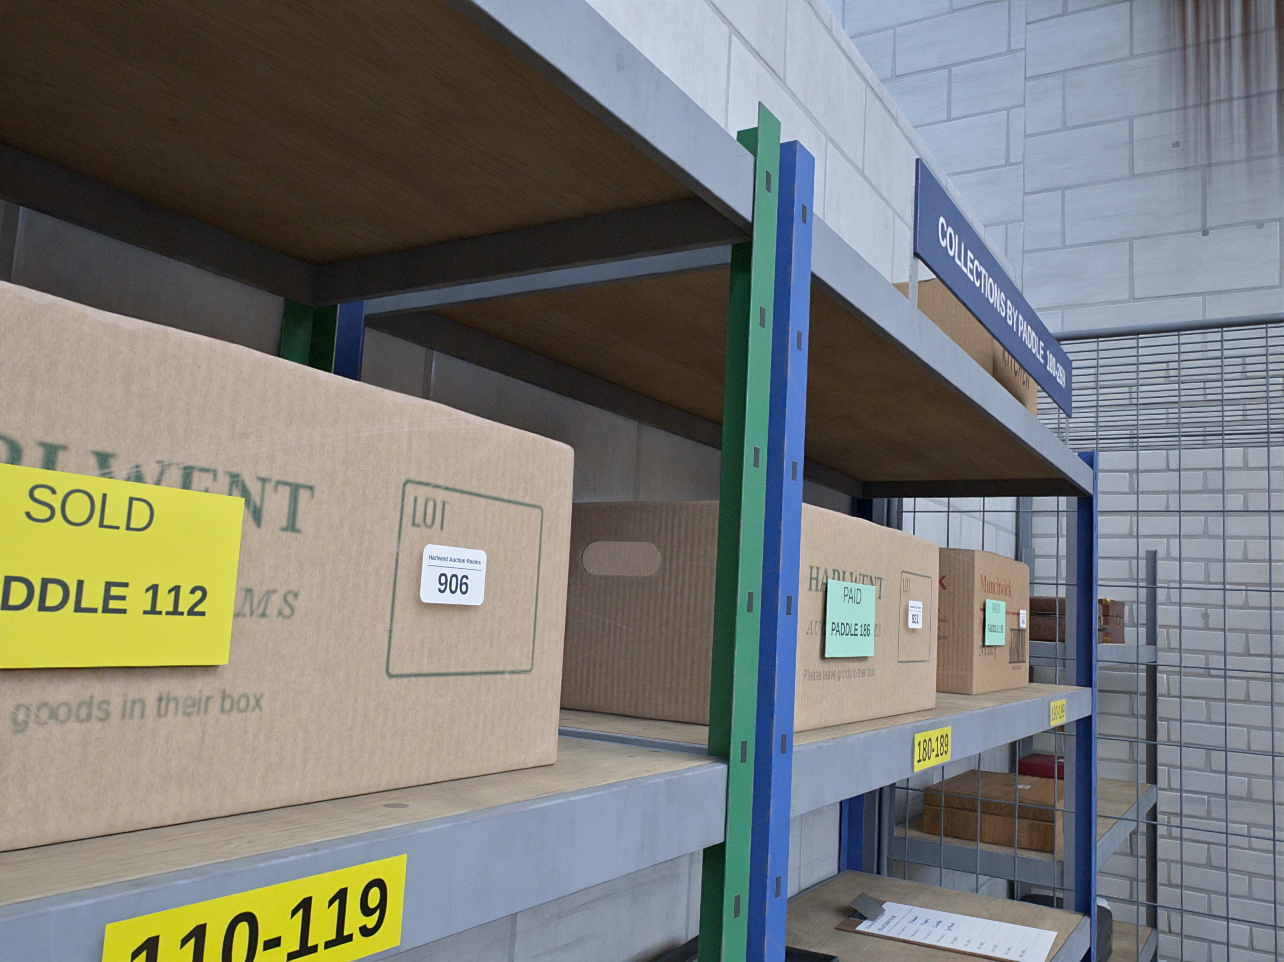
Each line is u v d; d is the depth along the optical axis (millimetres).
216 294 928
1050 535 3676
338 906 398
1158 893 3287
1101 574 3572
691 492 1671
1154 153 3656
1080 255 3743
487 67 607
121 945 324
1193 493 3459
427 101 652
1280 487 3330
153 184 813
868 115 2422
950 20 4118
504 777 584
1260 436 3377
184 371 425
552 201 802
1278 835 3214
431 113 668
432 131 694
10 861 355
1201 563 3419
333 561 490
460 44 583
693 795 646
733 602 735
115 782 399
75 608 381
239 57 611
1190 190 3581
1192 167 3588
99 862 360
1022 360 1465
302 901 384
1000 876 2120
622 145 699
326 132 704
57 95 672
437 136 701
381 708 516
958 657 1566
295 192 813
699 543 940
